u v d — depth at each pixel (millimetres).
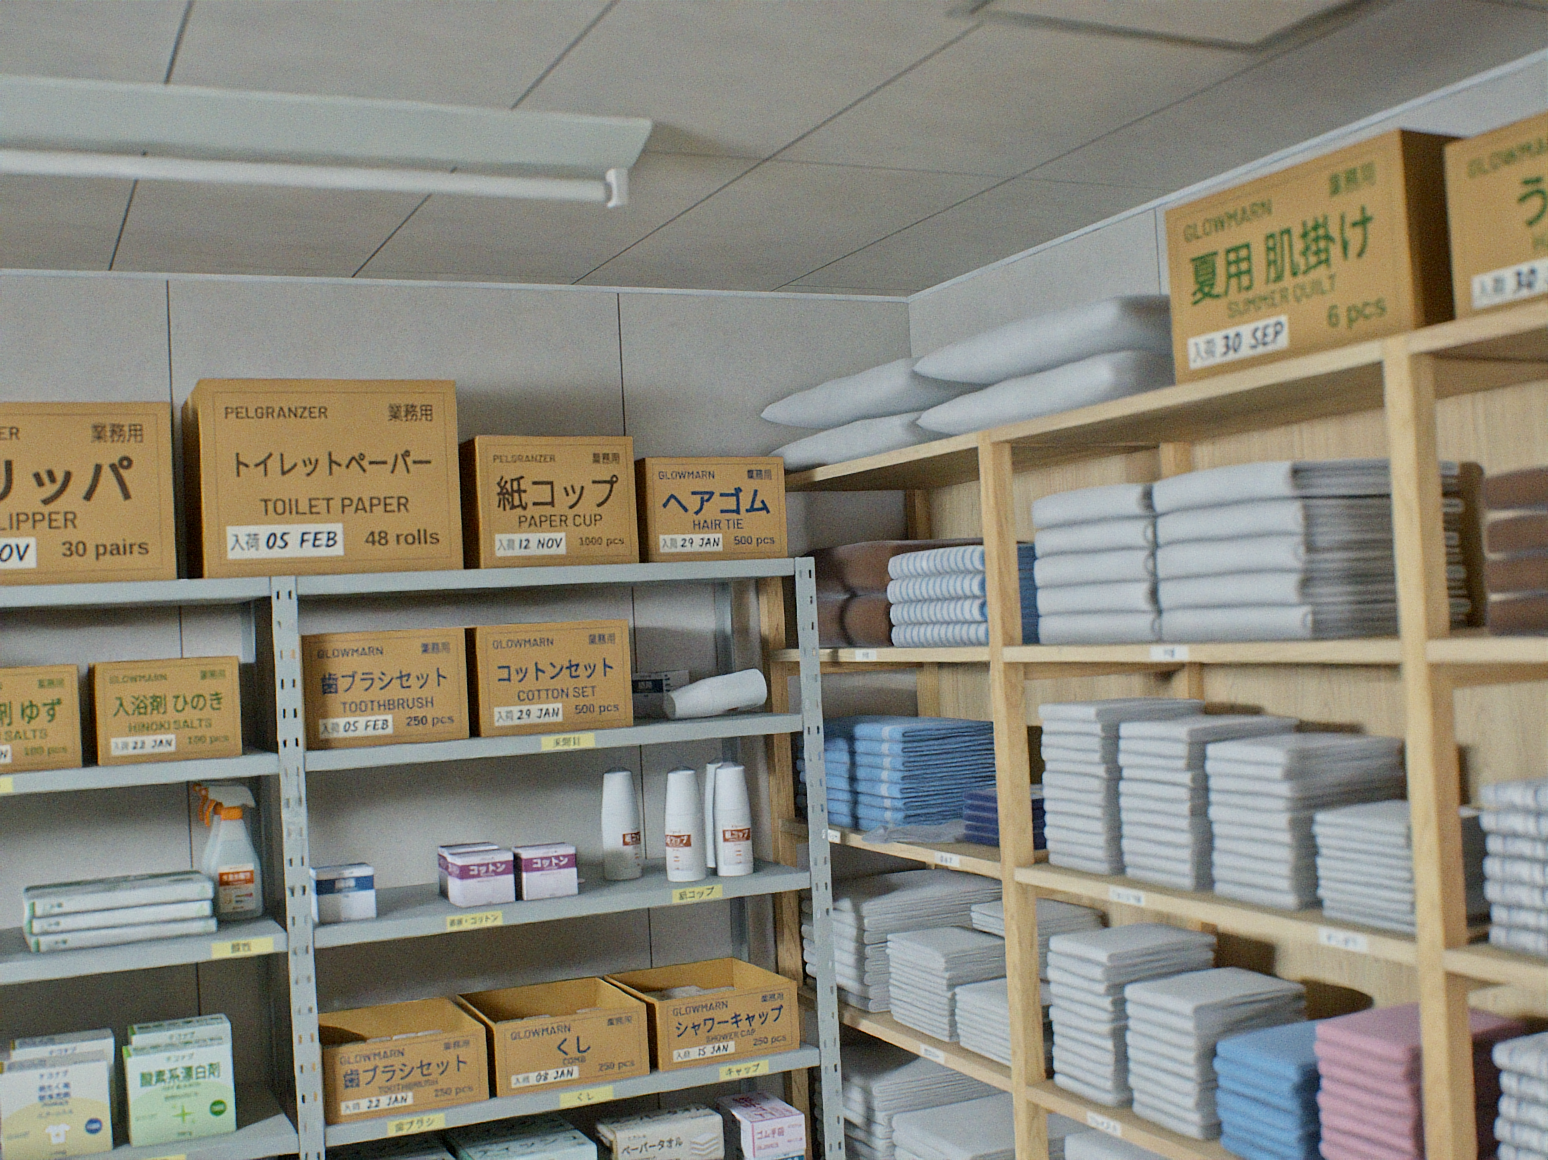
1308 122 2590
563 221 2994
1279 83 2384
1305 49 2237
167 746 2830
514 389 3502
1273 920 2231
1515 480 1924
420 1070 2964
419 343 3424
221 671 2872
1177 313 2419
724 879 3221
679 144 2550
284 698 2874
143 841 3162
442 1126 2953
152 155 2444
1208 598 2408
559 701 3117
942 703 3805
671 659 3618
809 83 2288
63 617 3122
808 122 2470
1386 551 2307
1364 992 2647
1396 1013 2224
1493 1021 2152
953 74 2280
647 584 3457
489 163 2432
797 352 3775
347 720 2958
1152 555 2552
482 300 3482
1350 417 2635
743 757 3676
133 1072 2811
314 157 2349
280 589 2880
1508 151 1900
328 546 2937
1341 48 2238
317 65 2104
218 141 2248
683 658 3630
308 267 3245
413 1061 2960
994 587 2826
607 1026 3108
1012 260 3485
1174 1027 2481
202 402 2862
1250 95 2436
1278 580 2277
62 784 2724
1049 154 2710
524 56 2117
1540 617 1889
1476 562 2418
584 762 3527
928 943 3175
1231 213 2312
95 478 2783
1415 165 2053
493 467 3071
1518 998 2371
